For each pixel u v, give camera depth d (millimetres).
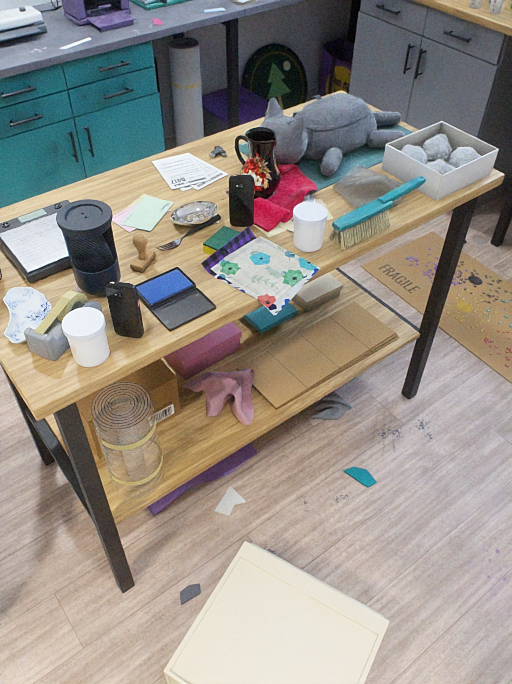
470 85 2580
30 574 1756
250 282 1267
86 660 1599
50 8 2532
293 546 1819
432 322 1926
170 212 1446
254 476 1984
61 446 1703
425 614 1685
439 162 1501
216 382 1783
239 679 1371
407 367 2316
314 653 1410
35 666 1588
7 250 1303
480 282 2655
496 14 2396
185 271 1296
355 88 3115
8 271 1292
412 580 1750
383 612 1688
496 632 1653
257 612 1473
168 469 1632
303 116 1481
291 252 1337
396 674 1580
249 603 1487
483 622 1671
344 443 2075
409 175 1519
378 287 2635
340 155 1569
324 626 1451
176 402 1716
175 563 1781
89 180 1542
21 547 1812
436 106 2764
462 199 1514
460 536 1844
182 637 1640
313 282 2085
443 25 2561
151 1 2537
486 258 2778
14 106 2237
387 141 1636
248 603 1487
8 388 2234
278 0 2619
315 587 1507
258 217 1416
